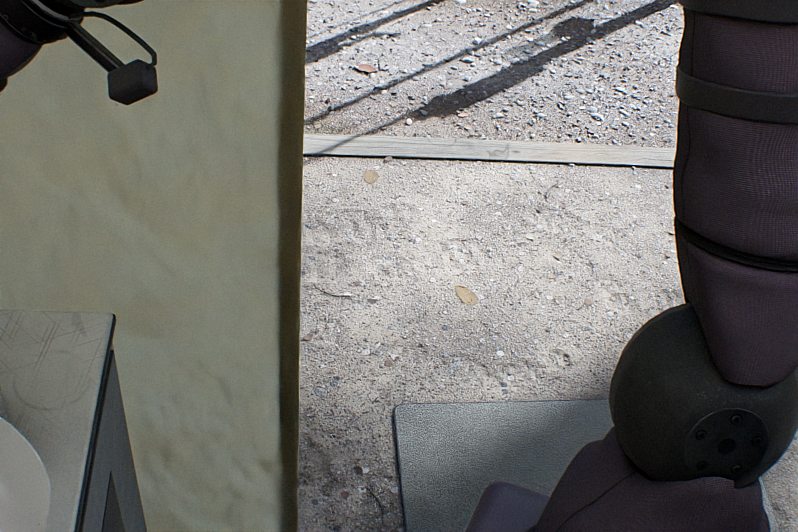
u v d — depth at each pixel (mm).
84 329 1025
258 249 1126
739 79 504
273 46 961
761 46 493
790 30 487
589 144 2836
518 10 3386
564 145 2824
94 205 1075
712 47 509
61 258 1125
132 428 1323
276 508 1446
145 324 1194
